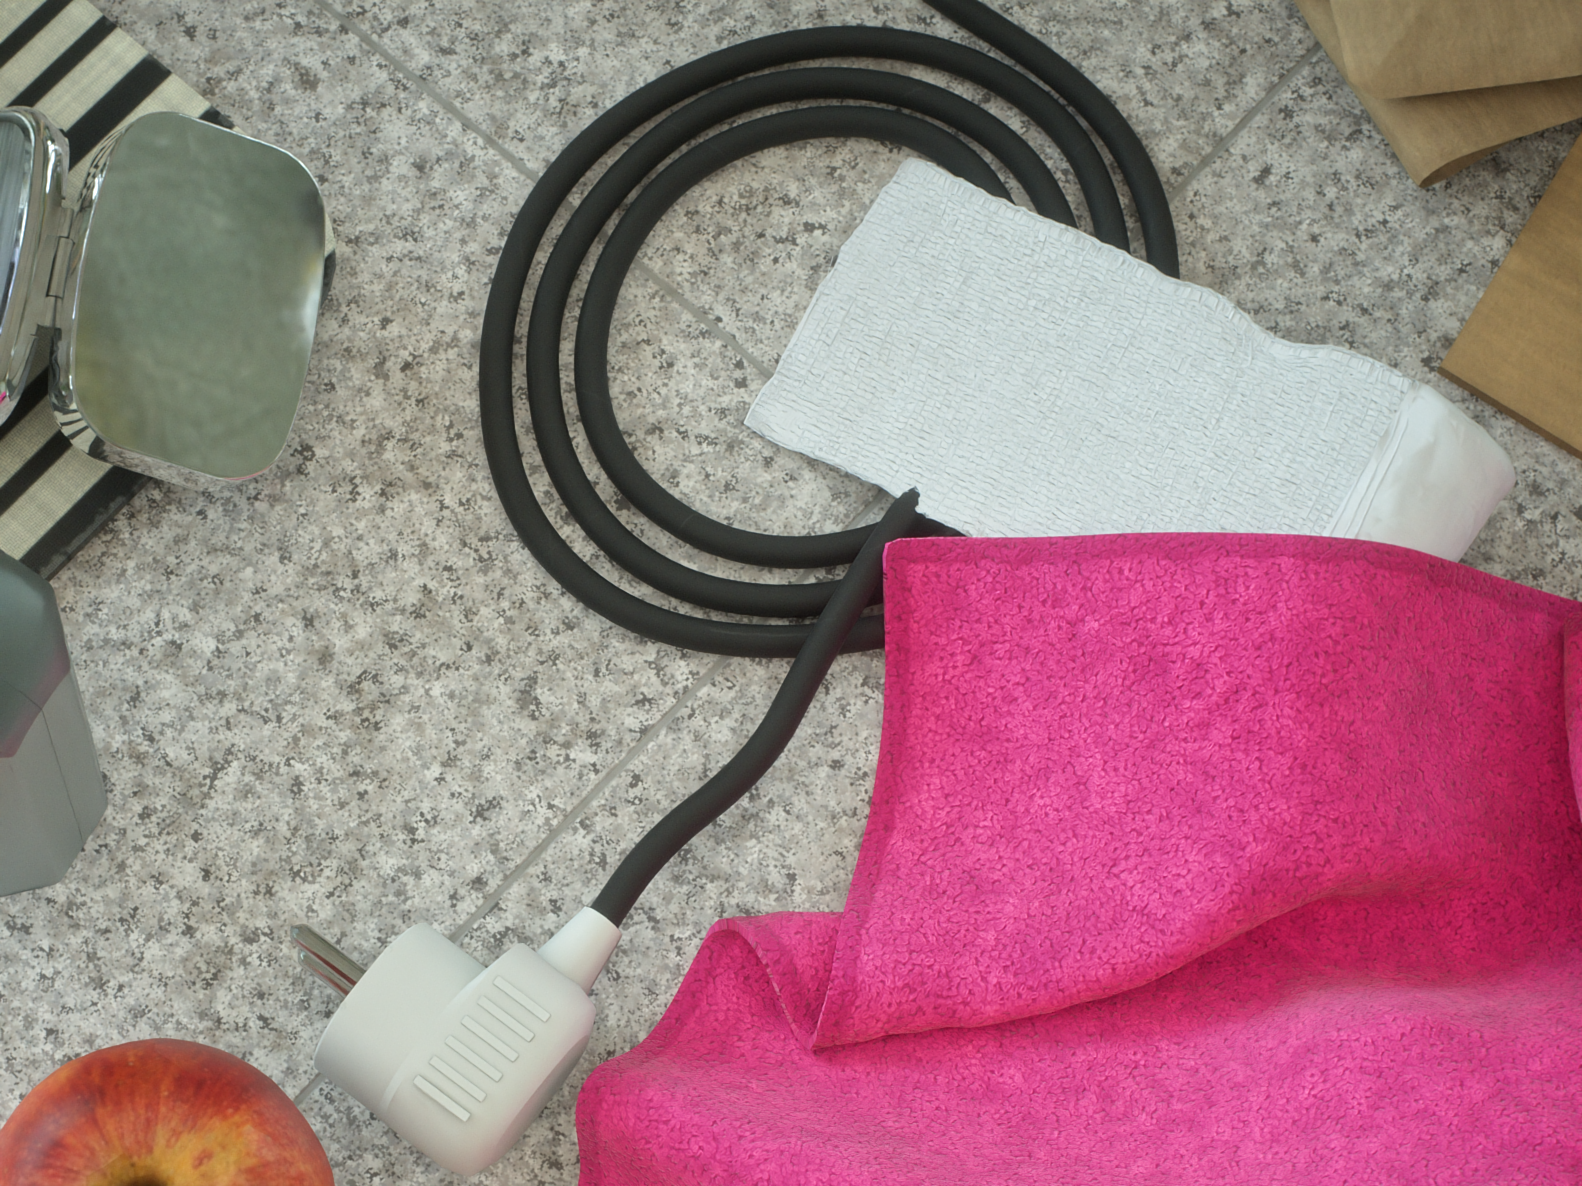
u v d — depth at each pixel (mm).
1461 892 825
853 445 846
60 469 851
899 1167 781
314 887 833
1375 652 809
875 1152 786
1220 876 804
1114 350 838
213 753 840
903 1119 801
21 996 828
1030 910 816
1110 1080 806
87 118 870
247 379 834
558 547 842
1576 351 854
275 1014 827
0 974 829
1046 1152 791
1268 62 875
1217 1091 796
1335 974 819
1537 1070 775
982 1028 818
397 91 874
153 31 878
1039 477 832
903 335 852
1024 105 867
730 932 825
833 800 836
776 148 870
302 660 844
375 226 867
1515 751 833
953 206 860
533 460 854
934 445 841
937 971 811
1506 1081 773
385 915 831
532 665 844
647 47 876
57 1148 755
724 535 843
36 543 847
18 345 819
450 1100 788
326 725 841
